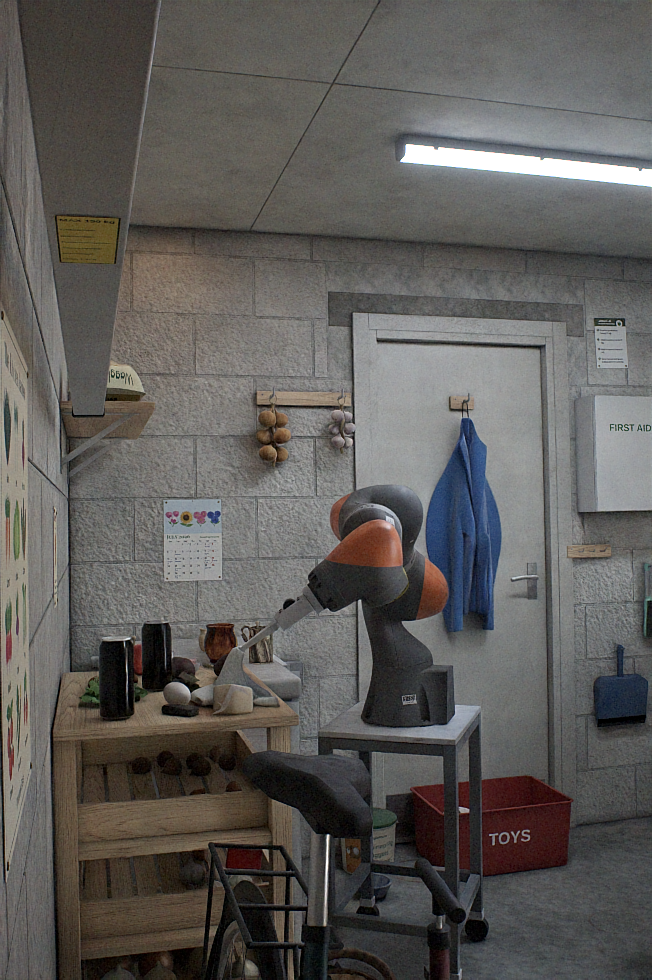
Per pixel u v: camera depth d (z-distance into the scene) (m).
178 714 1.721
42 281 1.456
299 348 3.406
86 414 1.964
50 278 1.760
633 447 3.569
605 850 3.347
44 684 1.436
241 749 2.178
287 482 3.376
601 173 2.679
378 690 2.500
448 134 2.523
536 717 3.622
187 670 2.055
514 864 3.158
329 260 3.448
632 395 3.750
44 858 1.328
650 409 3.595
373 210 3.160
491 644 3.585
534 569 3.638
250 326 3.363
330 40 2.004
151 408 2.323
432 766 3.506
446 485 3.537
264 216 3.206
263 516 3.349
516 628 3.614
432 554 3.533
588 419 3.577
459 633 3.553
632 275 3.772
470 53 2.068
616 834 3.513
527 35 1.987
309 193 2.982
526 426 3.657
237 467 3.332
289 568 3.366
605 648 3.676
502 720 3.585
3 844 0.733
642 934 2.652
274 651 3.340
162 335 3.282
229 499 3.323
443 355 3.580
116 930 1.669
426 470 3.544
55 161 0.572
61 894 1.607
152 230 3.286
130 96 0.486
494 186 2.935
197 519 3.287
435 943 1.490
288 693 2.393
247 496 3.338
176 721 1.674
